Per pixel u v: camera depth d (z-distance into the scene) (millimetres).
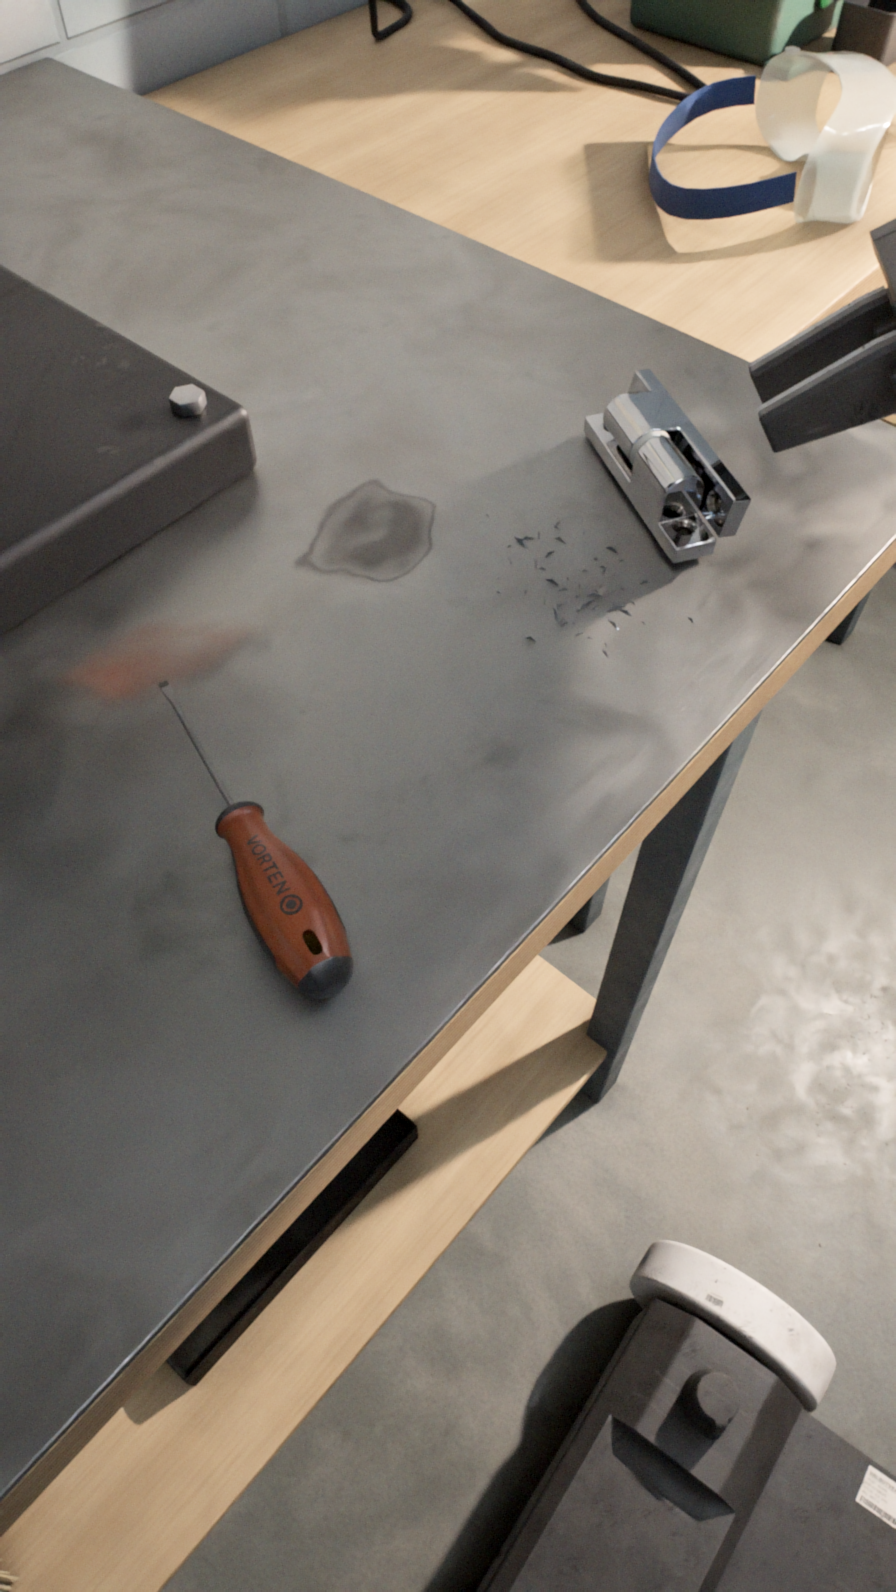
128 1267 290
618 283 674
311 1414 1040
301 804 379
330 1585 960
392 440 501
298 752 393
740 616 433
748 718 431
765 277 678
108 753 393
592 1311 1094
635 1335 922
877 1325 1083
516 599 439
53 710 405
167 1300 285
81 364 479
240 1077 321
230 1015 333
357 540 460
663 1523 830
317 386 526
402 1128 1043
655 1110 1216
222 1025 331
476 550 456
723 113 820
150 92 855
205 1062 324
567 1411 1041
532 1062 1085
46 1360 276
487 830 373
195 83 858
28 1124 313
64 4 765
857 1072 1240
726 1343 887
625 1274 1114
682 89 846
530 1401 1046
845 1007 1288
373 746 395
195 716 403
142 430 450
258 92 846
